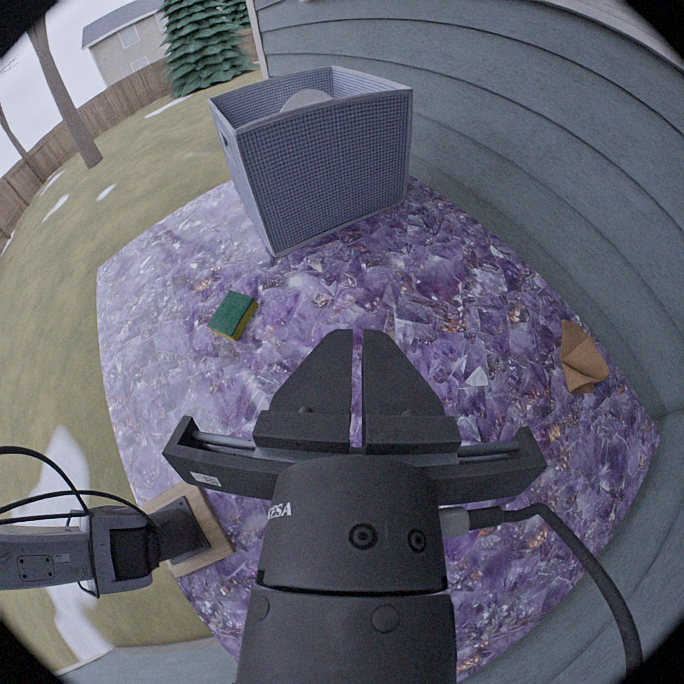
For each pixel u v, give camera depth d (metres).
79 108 4.312
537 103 0.341
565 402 0.344
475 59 0.371
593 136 0.285
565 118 0.312
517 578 0.238
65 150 5.131
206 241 0.546
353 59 0.659
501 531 0.277
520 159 0.485
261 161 0.323
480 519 0.071
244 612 0.245
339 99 0.289
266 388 0.393
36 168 4.540
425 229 0.512
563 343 0.372
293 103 0.419
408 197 0.561
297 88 0.450
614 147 0.258
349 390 0.114
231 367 0.411
